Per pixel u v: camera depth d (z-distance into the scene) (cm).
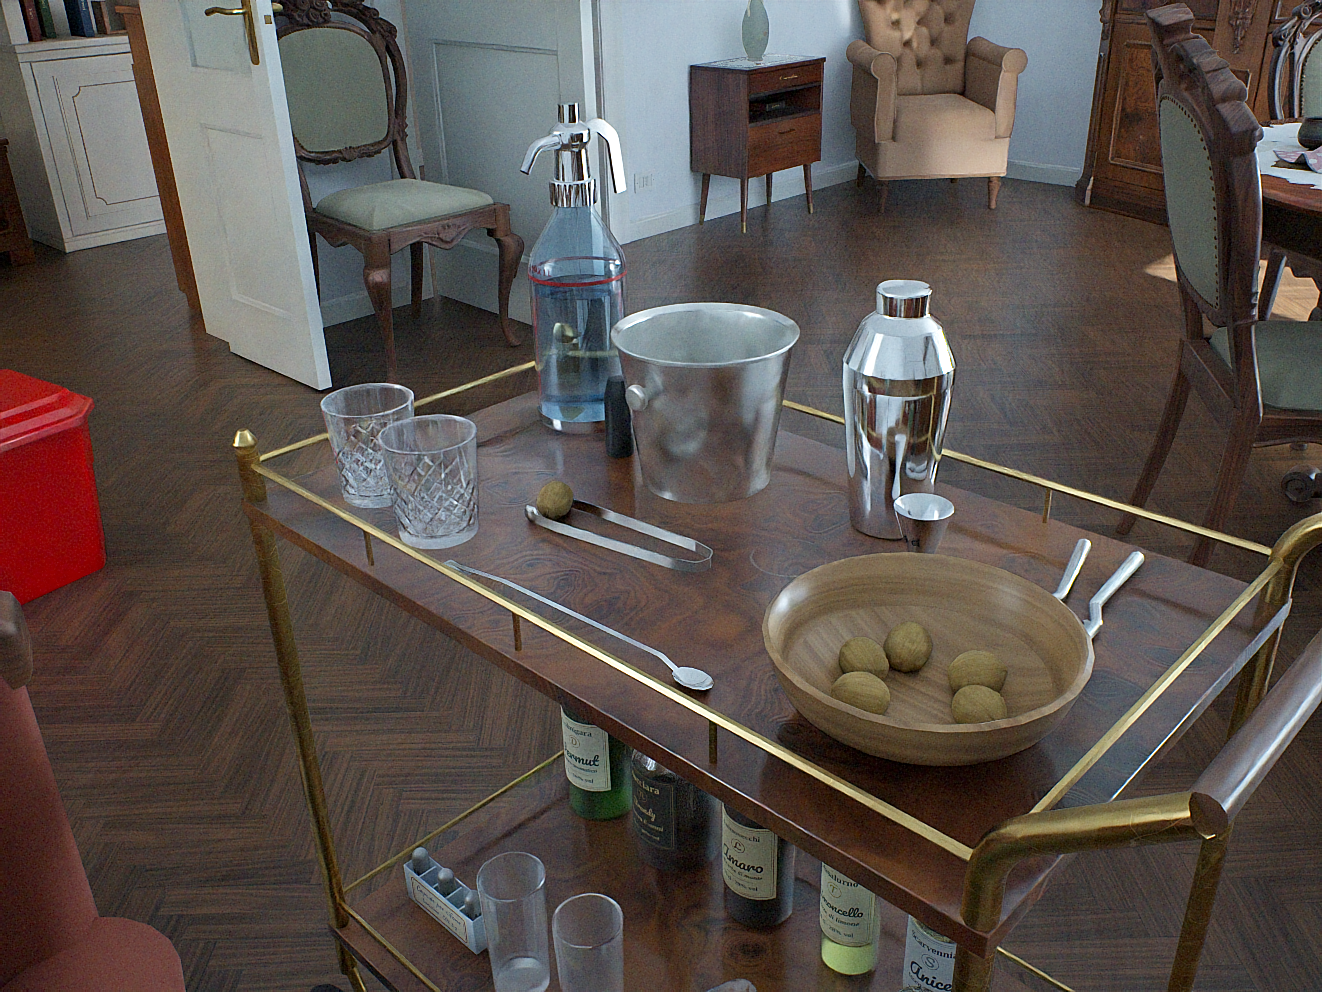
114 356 377.5
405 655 221.1
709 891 130.0
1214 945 155.6
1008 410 320.2
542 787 146.1
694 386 95.1
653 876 132.2
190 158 362.1
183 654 223.1
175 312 418.4
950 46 542.6
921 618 79.4
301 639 226.8
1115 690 76.3
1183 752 190.8
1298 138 234.7
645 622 84.8
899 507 84.2
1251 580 238.0
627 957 122.1
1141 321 384.6
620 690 77.5
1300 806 178.9
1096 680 77.3
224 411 333.0
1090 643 70.0
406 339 385.8
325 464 299.1
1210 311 206.0
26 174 500.9
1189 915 99.2
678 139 496.8
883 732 64.3
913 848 64.0
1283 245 209.4
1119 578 86.9
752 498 102.2
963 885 61.5
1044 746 71.4
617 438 109.5
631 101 471.4
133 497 284.6
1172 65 193.5
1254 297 190.6
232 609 237.3
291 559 255.2
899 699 74.3
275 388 348.3
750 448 99.7
